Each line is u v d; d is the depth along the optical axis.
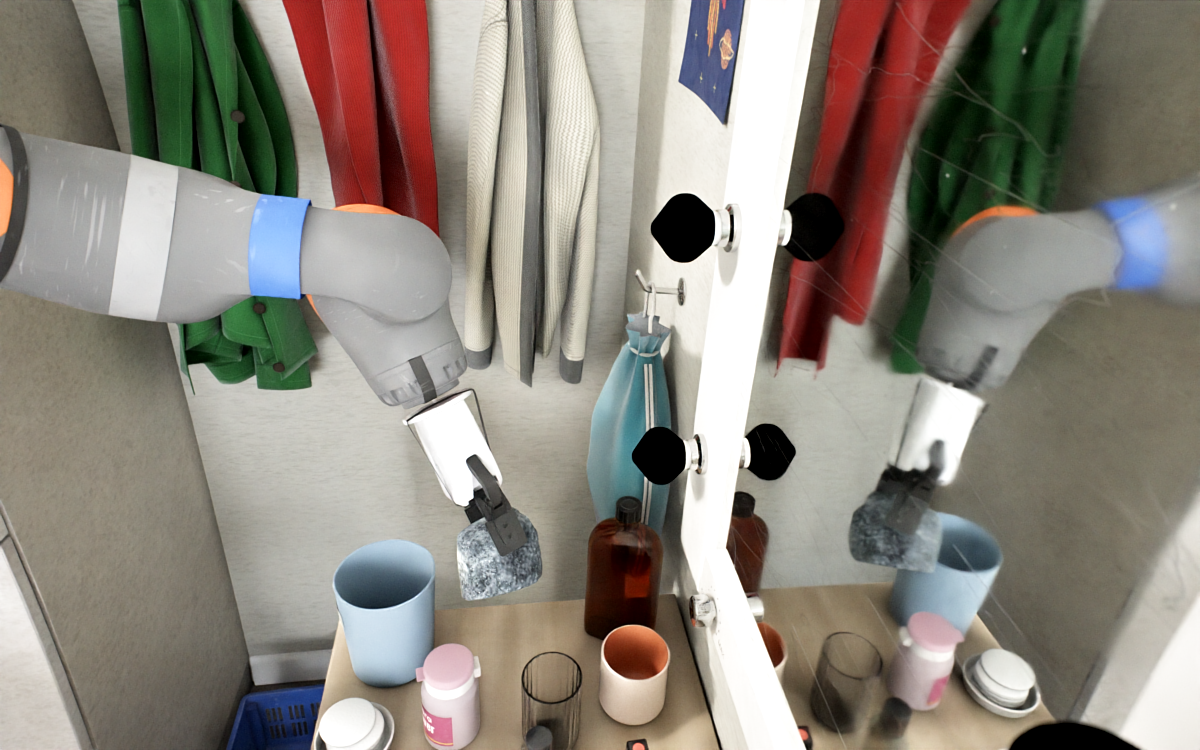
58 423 1.040
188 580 1.448
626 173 1.350
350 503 1.618
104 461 1.152
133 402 1.244
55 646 1.047
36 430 0.994
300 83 1.215
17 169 0.573
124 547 1.209
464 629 1.013
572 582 1.815
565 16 1.100
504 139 1.177
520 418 1.571
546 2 1.114
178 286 0.646
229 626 1.661
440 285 0.731
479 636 1.004
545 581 1.802
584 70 1.130
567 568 1.791
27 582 0.984
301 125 1.245
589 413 1.587
